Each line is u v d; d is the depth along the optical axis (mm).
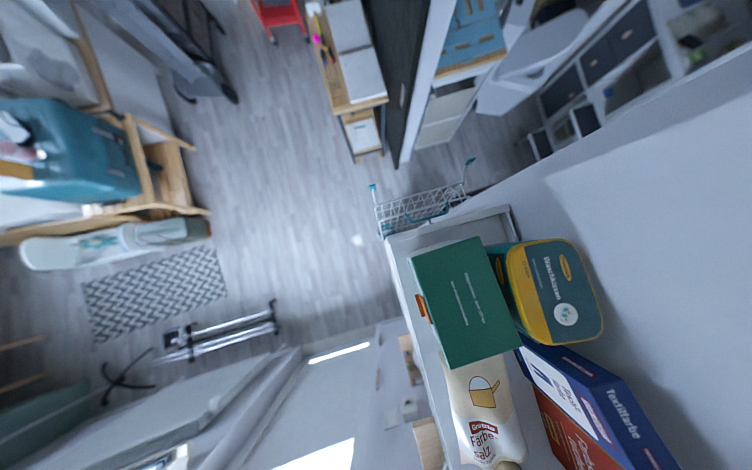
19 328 1900
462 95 1389
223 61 2132
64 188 1303
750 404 182
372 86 1197
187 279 1925
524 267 239
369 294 1909
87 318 1902
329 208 1989
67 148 1301
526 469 325
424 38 843
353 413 1087
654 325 210
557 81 1870
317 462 914
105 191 1390
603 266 232
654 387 231
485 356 236
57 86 1541
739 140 147
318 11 1258
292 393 1416
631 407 213
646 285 204
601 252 230
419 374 976
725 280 167
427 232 339
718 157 154
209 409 1145
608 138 323
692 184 165
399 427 796
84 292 1919
